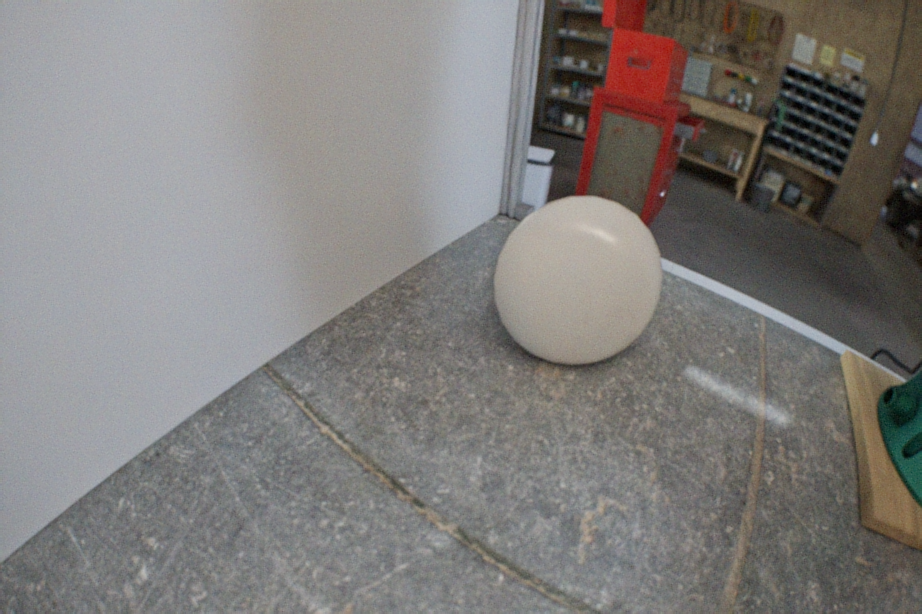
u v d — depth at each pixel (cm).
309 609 12.7
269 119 18.0
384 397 23.5
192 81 13.4
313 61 18.4
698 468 19.4
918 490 12.0
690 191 315.7
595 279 21.6
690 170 380.2
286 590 13.2
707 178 364.6
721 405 23.4
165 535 13.7
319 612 12.6
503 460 20.4
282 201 21.2
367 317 29.6
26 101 6.9
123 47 9.7
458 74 29.1
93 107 9.8
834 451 18.8
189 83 13.3
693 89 331.4
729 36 273.9
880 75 181.9
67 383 12.3
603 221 21.4
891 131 198.4
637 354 27.6
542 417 22.9
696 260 207.5
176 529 14.2
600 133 186.2
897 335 154.1
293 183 21.3
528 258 22.2
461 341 28.1
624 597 13.7
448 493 18.6
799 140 278.5
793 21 221.1
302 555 14.8
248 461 18.6
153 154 13.3
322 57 18.7
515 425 22.3
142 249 14.6
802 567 12.7
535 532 16.8
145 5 9.5
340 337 27.6
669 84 158.5
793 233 269.0
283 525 15.9
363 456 20.0
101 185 11.6
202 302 18.9
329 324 28.7
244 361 23.1
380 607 13.3
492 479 19.4
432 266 35.9
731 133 327.9
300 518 16.4
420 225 34.0
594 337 23.0
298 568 14.2
